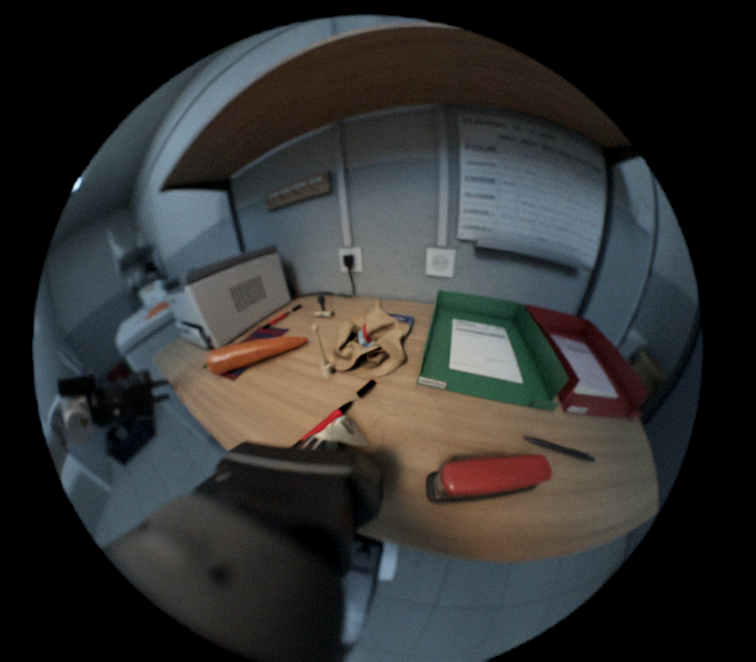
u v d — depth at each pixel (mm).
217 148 253
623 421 143
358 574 353
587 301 327
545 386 254
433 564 433
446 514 145
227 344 465
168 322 629
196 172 319
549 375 247
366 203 457
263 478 78
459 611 221
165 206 714
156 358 441
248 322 514
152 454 739
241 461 90
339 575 50
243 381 335
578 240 264
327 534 52
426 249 482
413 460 202
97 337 999
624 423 139
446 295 510
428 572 407
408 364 348
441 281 522
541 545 82
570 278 337
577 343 337
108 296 1097
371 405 278
